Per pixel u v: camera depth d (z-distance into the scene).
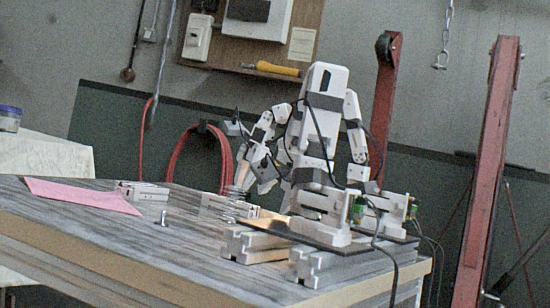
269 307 0.739
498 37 2.530
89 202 1.177
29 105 3.903
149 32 3.537
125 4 3.706
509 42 2.497
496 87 2.387
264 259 0.987
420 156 2.784
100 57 3.717
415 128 2.817
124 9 3.702
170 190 1.656
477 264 2.152
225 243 1.080
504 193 2.604
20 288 3.309
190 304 0.774
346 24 3.058
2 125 2.275
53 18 3.948
